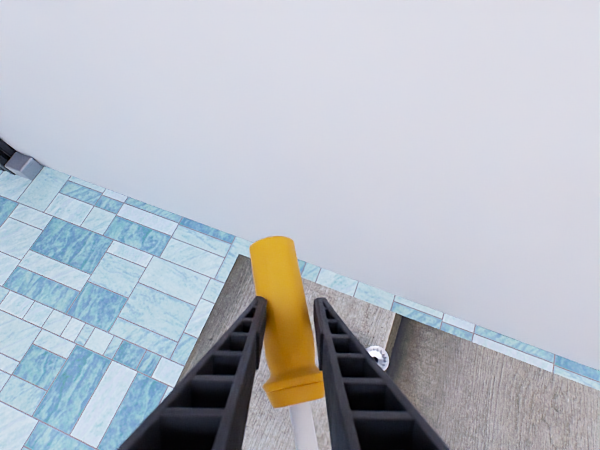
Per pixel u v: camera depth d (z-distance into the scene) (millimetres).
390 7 153
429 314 474
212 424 76
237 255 514
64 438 432
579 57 143
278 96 227
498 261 304
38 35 269
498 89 167
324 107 220
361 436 77
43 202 558
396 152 231
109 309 490
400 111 200
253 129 269
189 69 237
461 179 231
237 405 81
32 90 355
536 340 433
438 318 472
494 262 308
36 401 449
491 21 143
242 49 204
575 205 213
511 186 219
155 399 445
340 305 481
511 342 458
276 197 358
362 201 301
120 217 544
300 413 145
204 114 277
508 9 137
